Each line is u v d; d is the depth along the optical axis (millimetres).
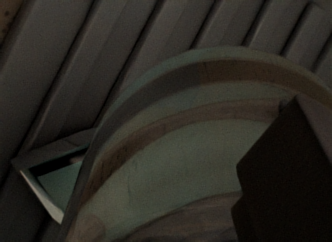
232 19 255
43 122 222
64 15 214
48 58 217
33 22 209
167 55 245
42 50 215
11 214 231
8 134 221
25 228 241
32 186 220
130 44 233
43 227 244
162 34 235
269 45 273
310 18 275
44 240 244
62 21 214
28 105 220
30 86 218
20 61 212
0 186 228
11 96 215
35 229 244
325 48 291
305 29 276
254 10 260
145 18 232
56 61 219
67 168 221
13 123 220
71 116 232
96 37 220
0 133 219
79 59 220
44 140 226
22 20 208
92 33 219
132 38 233
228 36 258
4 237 233
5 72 211
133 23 230
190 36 247
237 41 262
